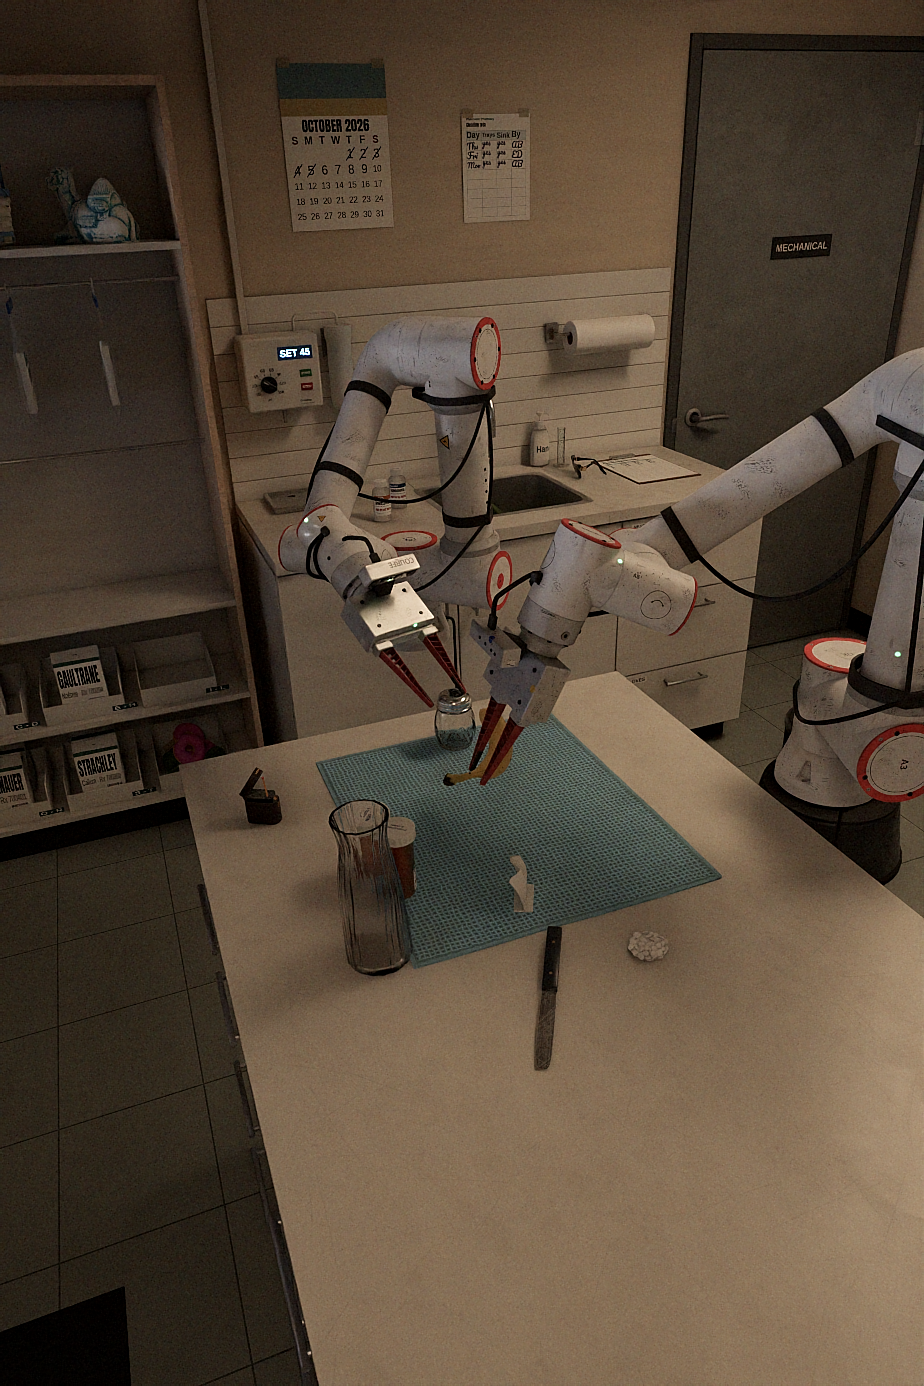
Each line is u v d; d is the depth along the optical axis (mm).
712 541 1218
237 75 2455
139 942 2497
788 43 2919
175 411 2737
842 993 1055
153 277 2421
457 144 2715
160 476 2799
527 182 2825
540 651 1168
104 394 2651
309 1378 960
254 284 2681
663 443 3376
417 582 1829
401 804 1413
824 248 3261
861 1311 757
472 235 2838
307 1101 954
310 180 2616
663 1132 908
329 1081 975
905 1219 823
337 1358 741
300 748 1576
